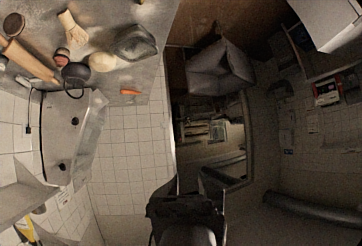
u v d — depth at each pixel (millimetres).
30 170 427
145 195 1279
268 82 1986
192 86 1651
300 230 569
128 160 1320
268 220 1128
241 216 1433
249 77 1314
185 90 4030
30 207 193
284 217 1001
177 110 5408
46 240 252
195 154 6166
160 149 1409
